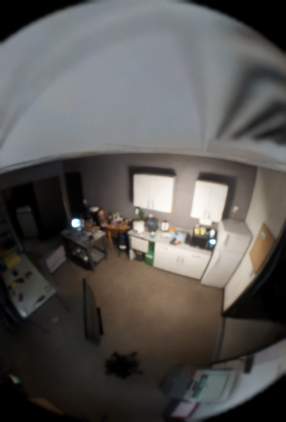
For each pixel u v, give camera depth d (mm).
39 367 554
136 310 1987
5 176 2283
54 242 3795
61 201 4150
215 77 60
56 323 1510
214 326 1470
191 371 529
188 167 2312
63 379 525
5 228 2503
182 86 90
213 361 847
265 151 306
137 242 2797
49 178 3548
